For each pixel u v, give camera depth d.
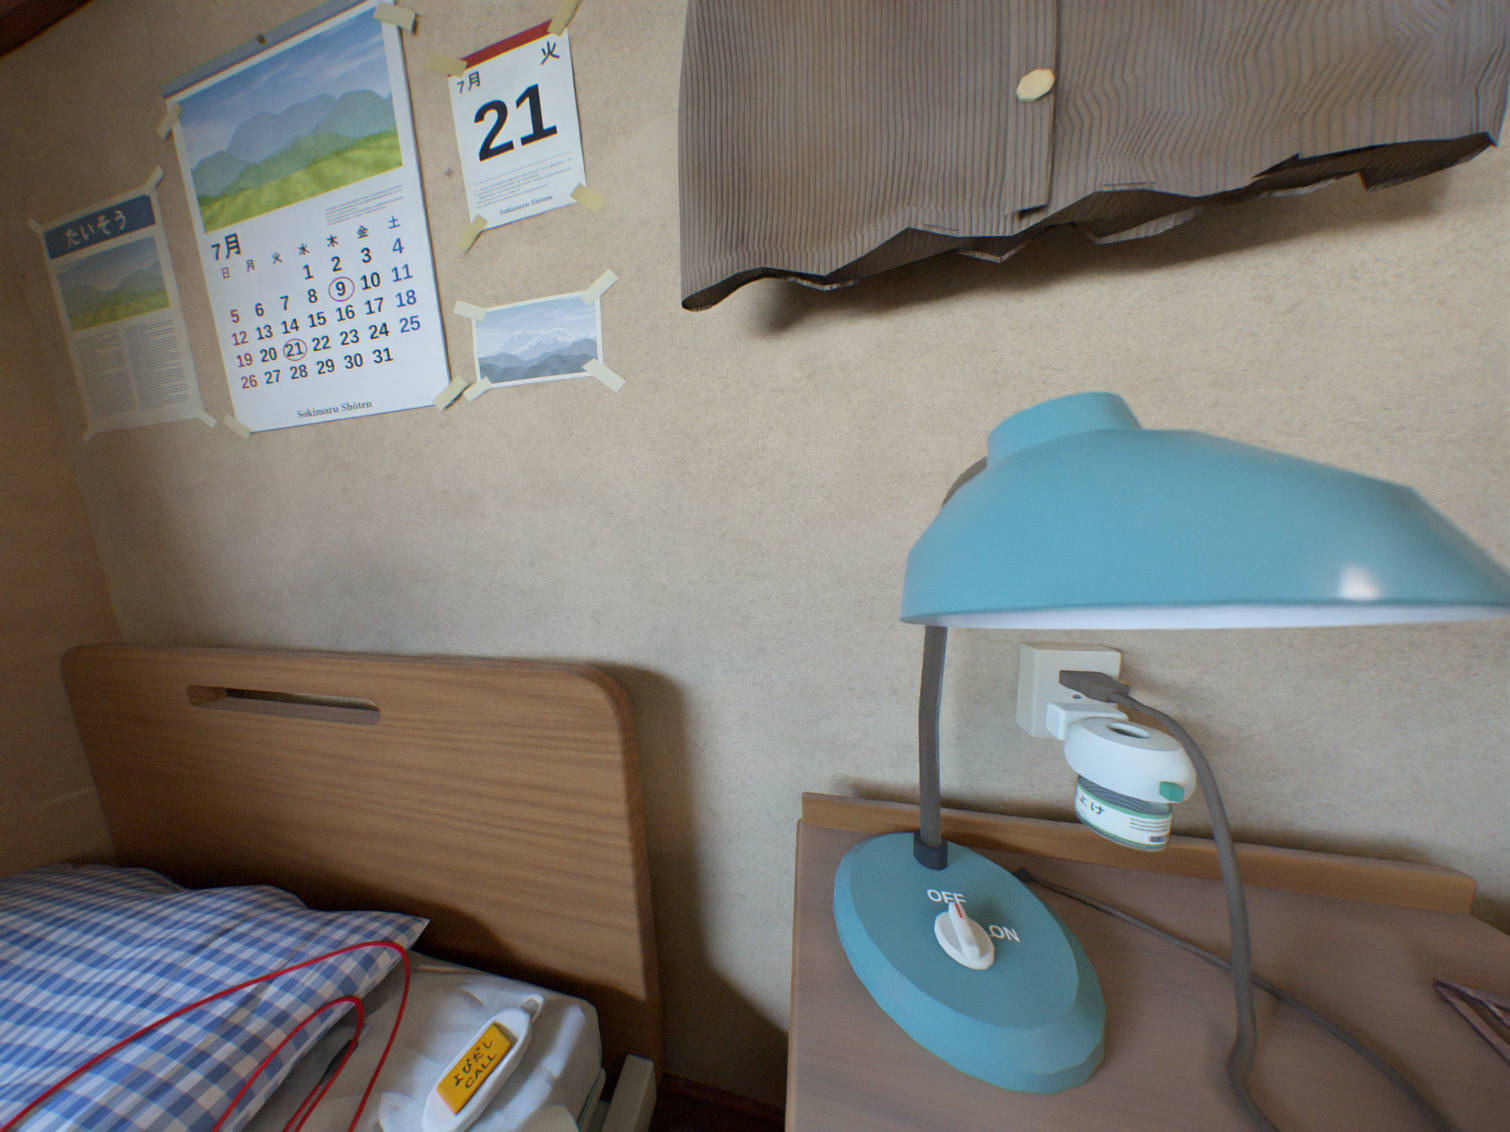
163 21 0.412
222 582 0.524
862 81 0.221
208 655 0.444
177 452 0.507
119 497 0.549
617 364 0.351
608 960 0.368
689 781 0.399
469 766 0.373
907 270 0.289
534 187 0.344
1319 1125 0.151
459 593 0.432
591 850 0.353
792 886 0.389
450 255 0.374
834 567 0.333
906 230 0.230
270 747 0.441
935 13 0.216
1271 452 0.073
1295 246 0.240
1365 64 0.177
